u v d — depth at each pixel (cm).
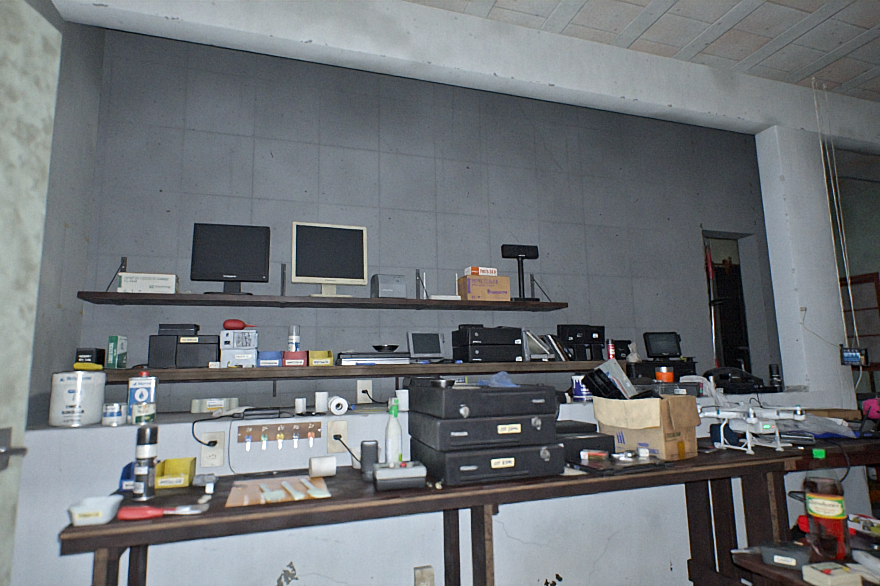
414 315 267.4
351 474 168.8
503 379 170.1
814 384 274.5
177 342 215.6
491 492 148.4
